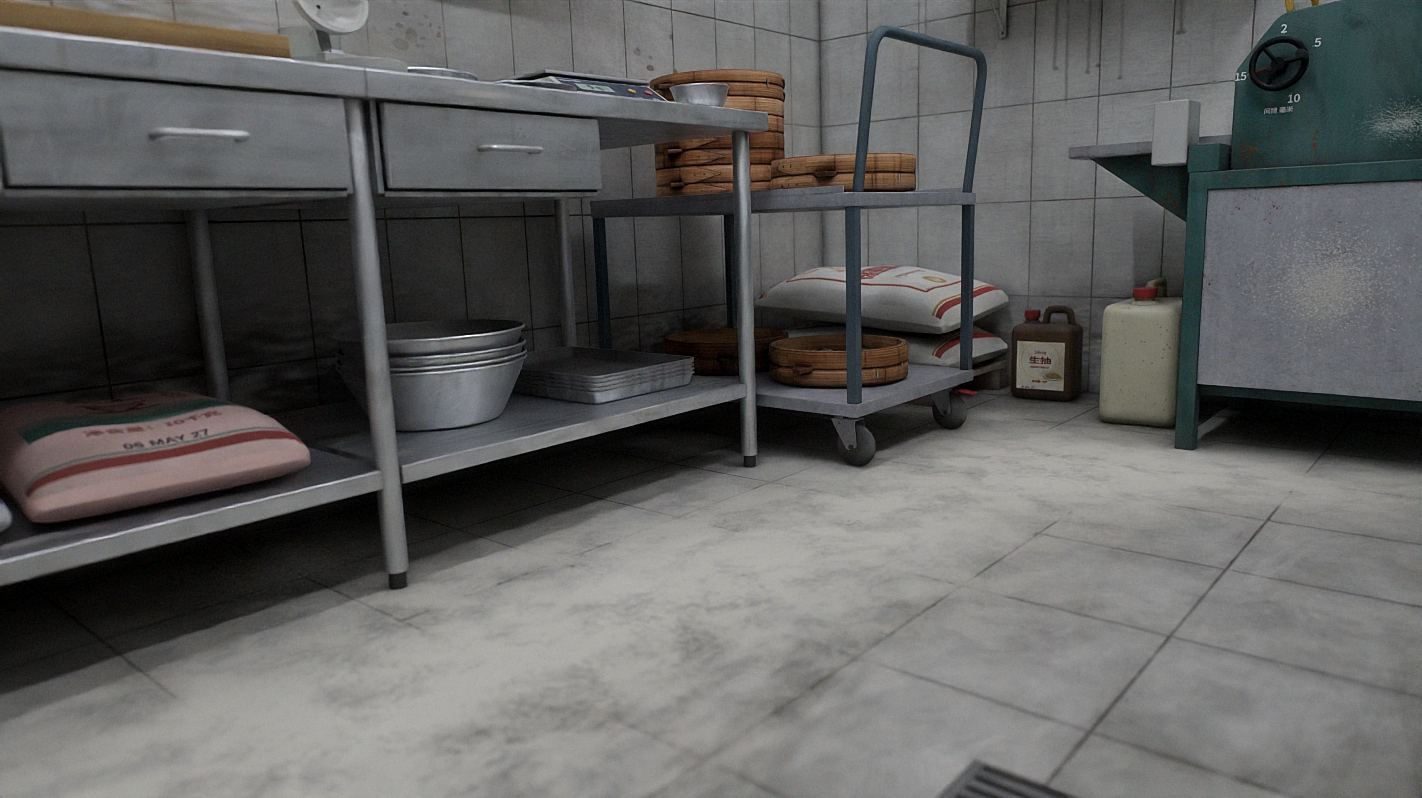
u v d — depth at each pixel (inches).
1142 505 70.76
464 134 58.63
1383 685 43.46
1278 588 54.82
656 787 37.44
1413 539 62.02
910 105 125.60
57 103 42.52
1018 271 119.45
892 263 131.10
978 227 122.03
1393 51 75.26
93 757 40.96
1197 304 84.06
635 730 41.72
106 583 62.16
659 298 113.17
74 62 42.47
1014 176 117.88
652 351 113.07
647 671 47.21
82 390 68.45
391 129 54.89
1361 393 77.25
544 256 99.38
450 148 57.96
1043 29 112.78
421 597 57.64
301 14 62.26
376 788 37.90
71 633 54.34
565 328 99.27
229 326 75.81
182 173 46.66
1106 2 107.74
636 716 42.91
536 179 63.15
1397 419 95.94
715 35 116.55
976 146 93.02
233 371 76.36
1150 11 104.92
